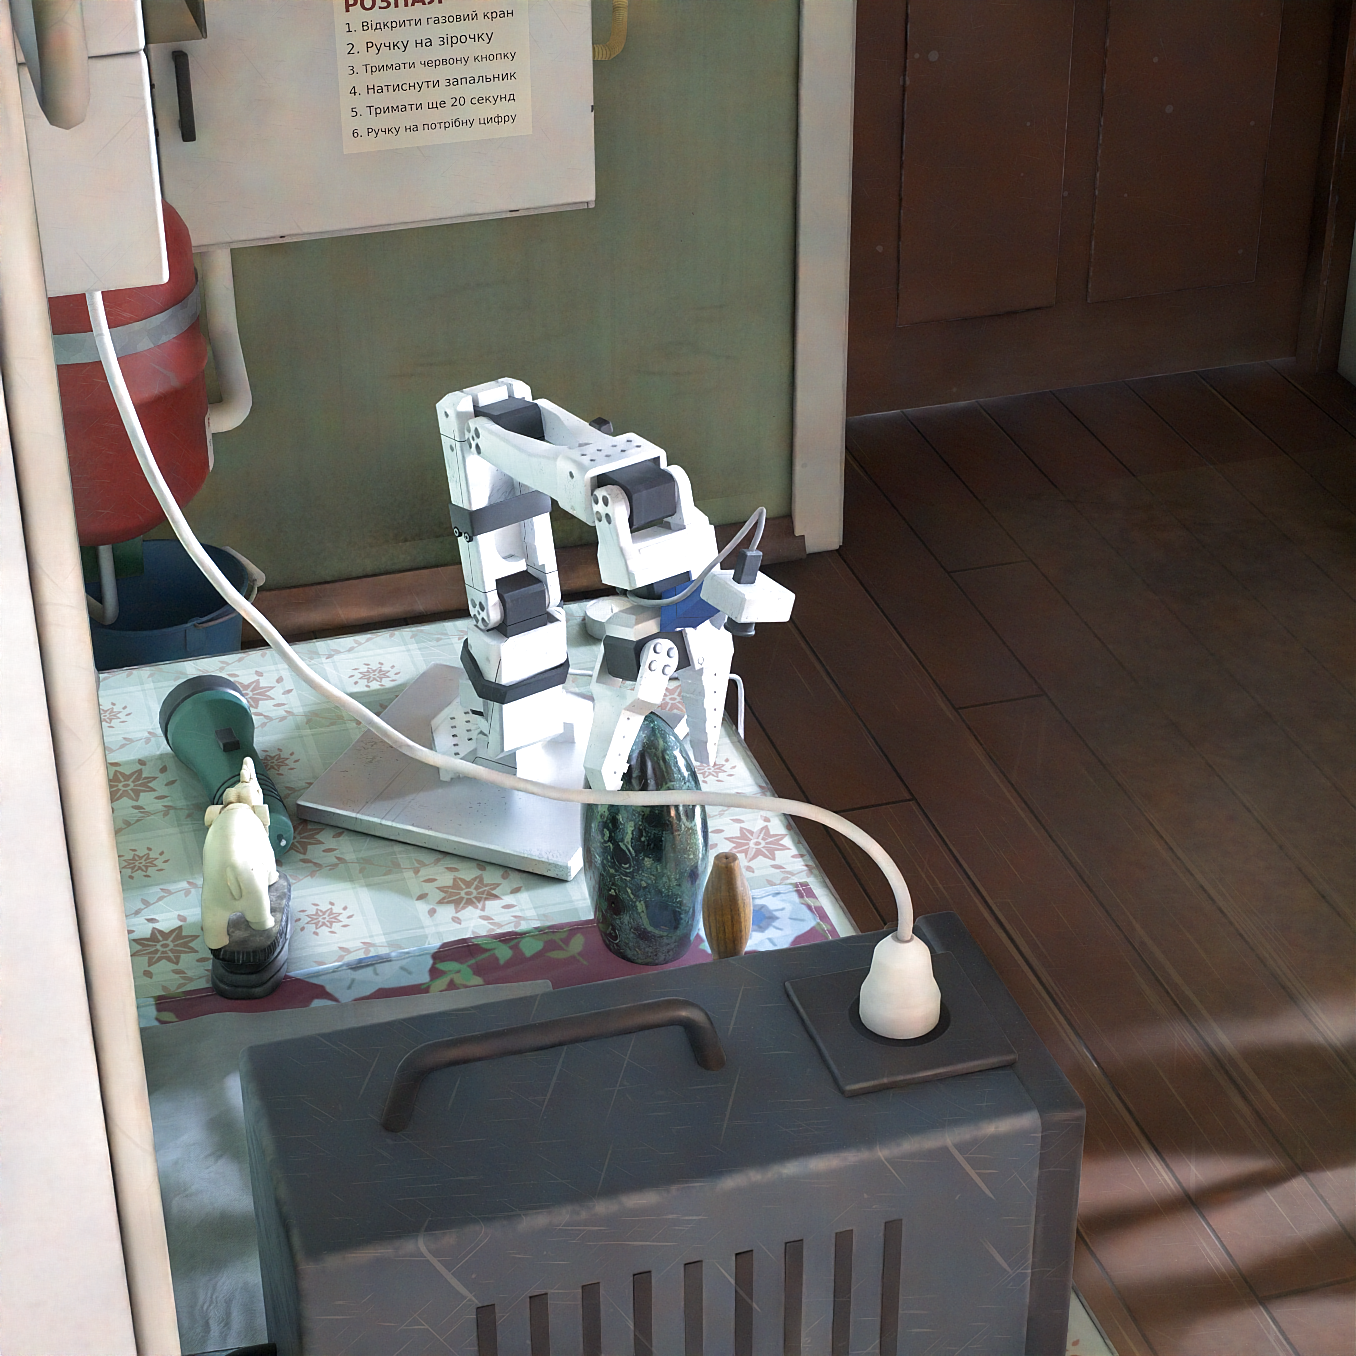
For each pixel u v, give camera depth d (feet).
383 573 11.535
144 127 3.625
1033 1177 3.937
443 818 5.655
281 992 5.227
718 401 11.599
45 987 2.651
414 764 5.831
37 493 2.428
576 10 9.534
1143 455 12.846
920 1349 4.040
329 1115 3.897
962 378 13.221
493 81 9.571
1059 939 9.614
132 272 3.714
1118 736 10.747
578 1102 3.918
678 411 11.568
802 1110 3.900
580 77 9.655
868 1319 3.980
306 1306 3.674
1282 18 12.783
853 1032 4.018
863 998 4.014
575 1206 3.735
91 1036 2.695
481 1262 3.720
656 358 11.420
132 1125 2.782
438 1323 3.751
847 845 10.118
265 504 11.235
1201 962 9.495
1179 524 12.256
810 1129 3.865
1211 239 13.220
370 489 11.337
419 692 6.083
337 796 5.728
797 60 10.966
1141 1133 8.730
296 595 11.436
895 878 3.925
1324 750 10.651
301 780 5.865
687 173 11.064
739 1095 3.929
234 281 10.742
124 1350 2.892
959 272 12.918
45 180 3.621
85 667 2.525
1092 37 12.555
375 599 11.535
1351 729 10.780
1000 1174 3.916
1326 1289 8.125
